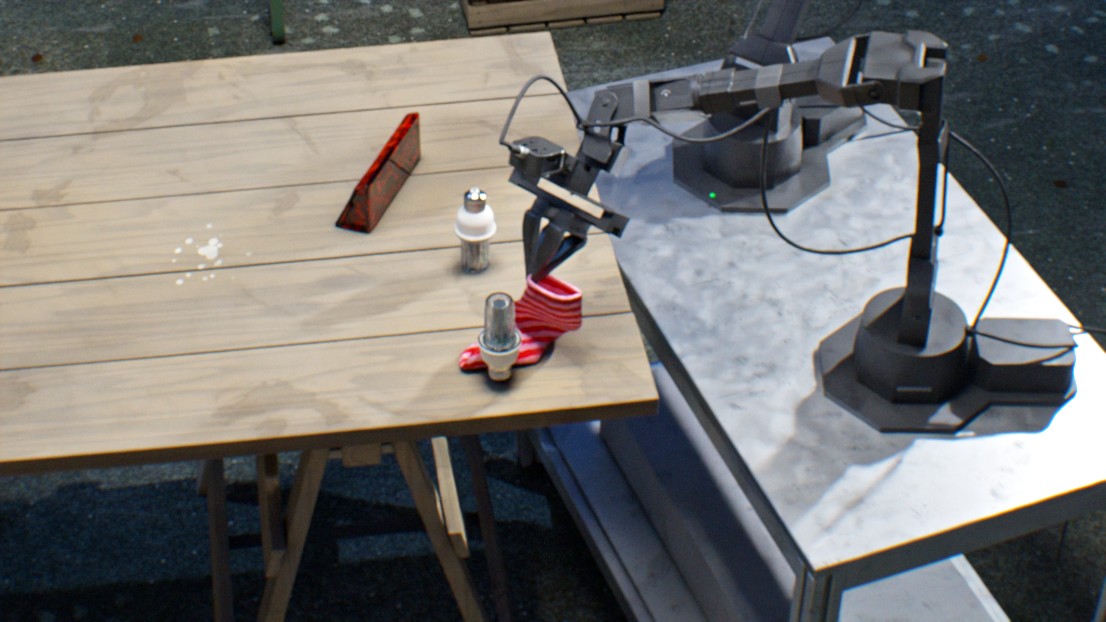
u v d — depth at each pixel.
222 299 2.503
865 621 2.711
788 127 2.737
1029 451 2.358
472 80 2.876
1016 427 2.391
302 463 2.452
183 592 3.080
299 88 2.861
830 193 2.755
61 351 2.426
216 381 2.385
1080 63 4.217
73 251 2.575
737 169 2.733
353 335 2.451
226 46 4.273
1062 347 2.411
